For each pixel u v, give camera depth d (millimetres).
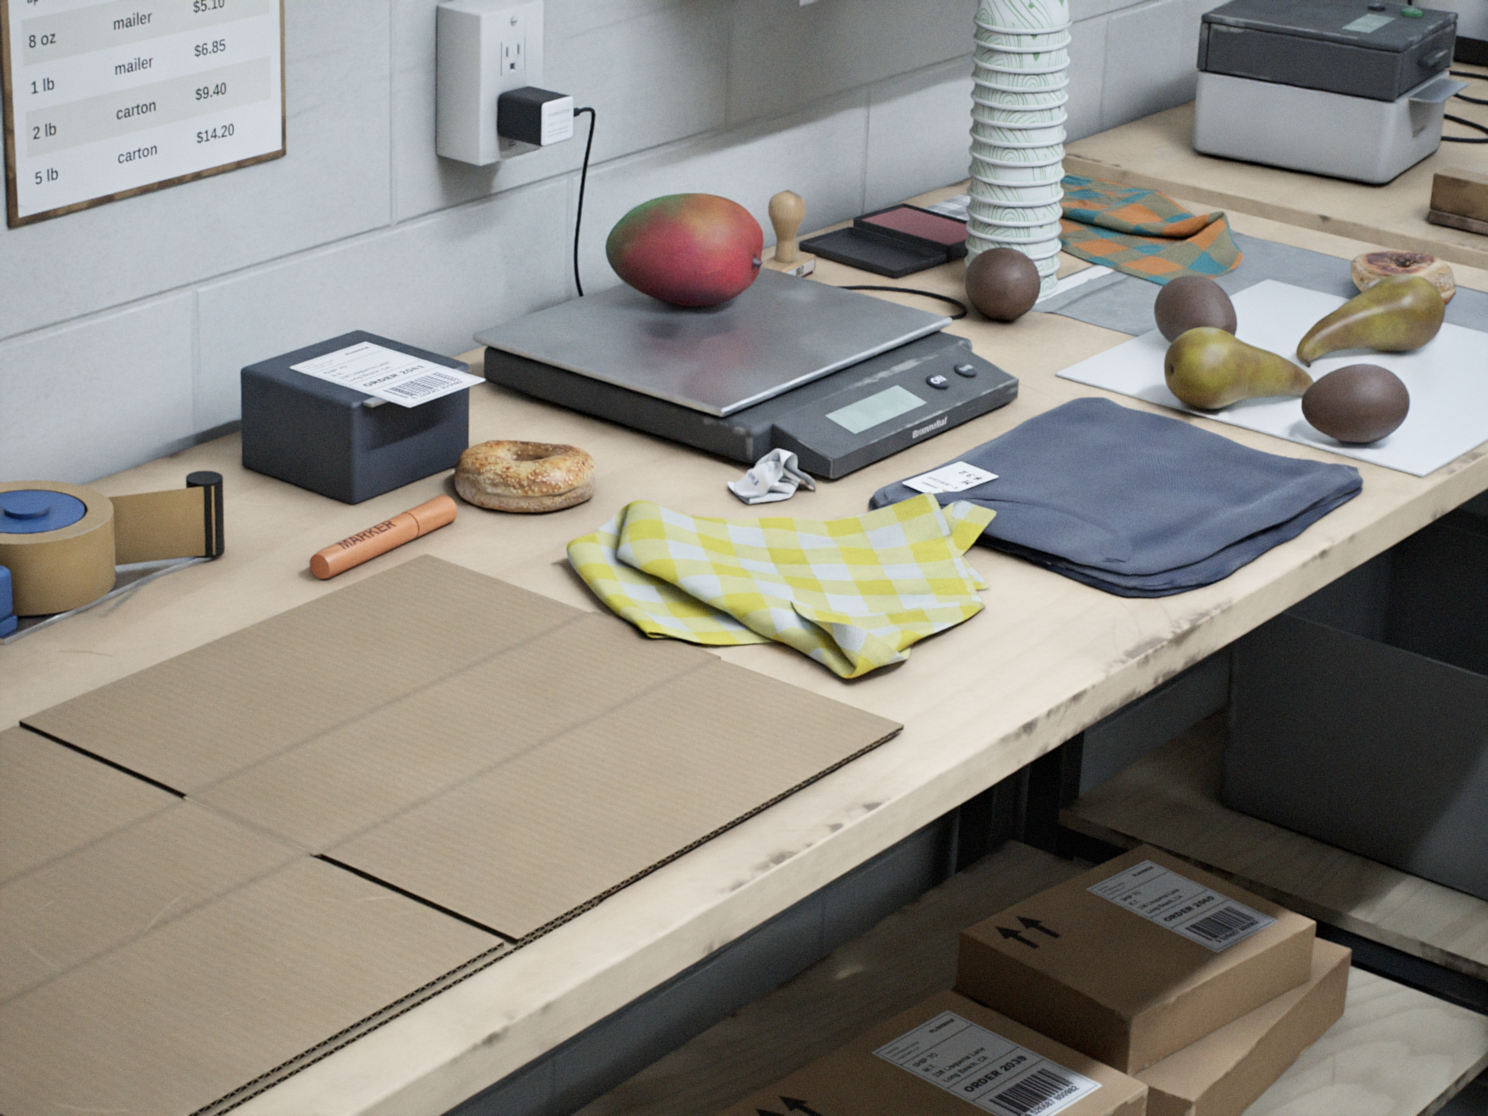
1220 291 2556
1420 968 3169
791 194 2691
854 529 2191
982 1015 2793
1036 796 3398
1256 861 3293
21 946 1629
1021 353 2569
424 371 2247
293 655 1966
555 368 2393
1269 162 3098
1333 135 3056
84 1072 1523
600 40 2558
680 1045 3050
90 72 2138
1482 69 3515
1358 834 3303
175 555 2101
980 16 2627
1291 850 3319
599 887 1710
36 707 1902
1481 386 2531
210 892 1689
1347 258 2844
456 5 2393
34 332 2166
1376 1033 2987
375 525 2135
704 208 2464
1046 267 2695
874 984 3033
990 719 1939
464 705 1910
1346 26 3056
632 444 2346
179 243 2251
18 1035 1551
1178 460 2326
